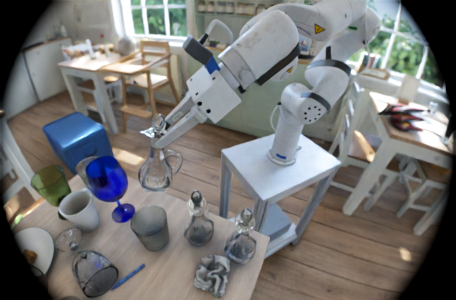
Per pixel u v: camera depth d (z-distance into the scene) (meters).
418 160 1.317
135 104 2.815
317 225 1.396
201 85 0.337
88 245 0.486
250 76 0.317
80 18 2.690
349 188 1.477
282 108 0.715
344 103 1.877
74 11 2.651
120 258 0.468
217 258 0.453
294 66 0.392
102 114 2.325
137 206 0.596
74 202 0.510
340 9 0.388
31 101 2.746
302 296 1.028
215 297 0.413
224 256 0.491
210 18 2.041
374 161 1.181
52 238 0.469
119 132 2.235
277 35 0.305
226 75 0.336
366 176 1.242
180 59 2.480
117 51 2.184
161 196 0.631
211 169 1.817
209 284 0.422
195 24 1.962
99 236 0.509
